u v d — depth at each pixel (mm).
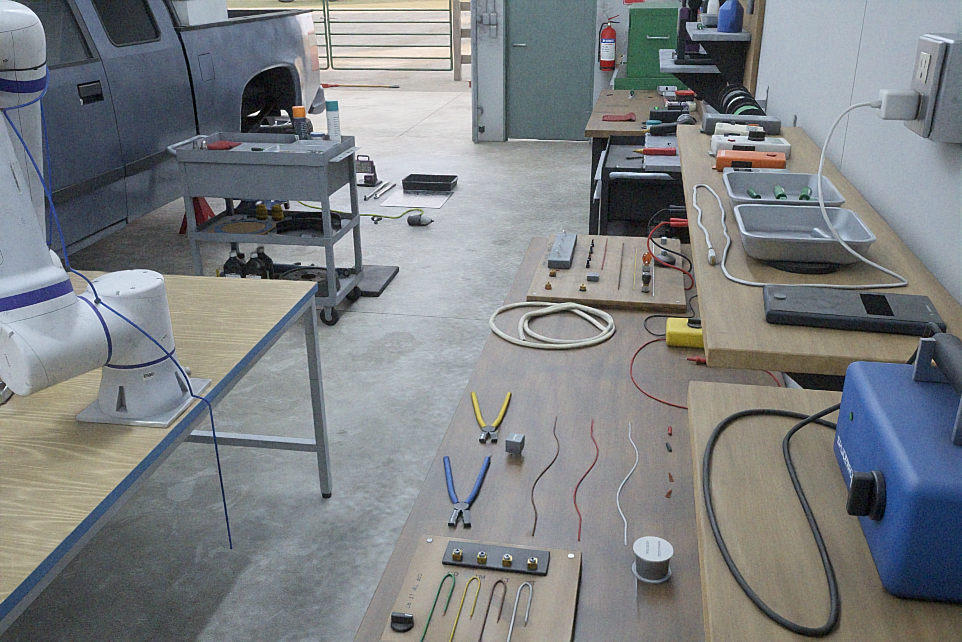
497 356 1901
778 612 461
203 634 2365
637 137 4331
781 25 2186
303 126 4360
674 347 1936
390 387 3742
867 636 444
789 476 583
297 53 5943
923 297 851
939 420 501
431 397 3651
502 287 4890
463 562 1208
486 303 4661
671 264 2375
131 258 5451
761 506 551
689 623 1126
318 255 5468
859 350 771
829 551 508
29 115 1755
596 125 4502
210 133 4823
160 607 2467
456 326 4368
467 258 5382
